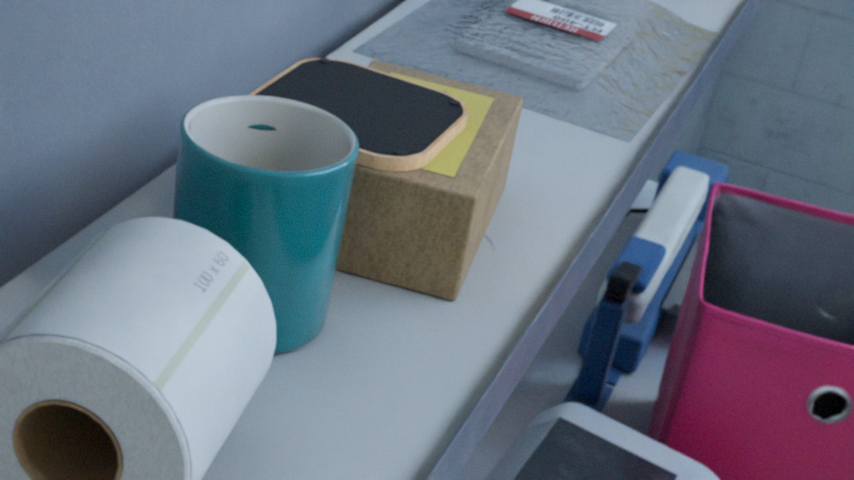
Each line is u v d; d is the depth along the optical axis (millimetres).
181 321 551
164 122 889
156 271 567
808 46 3908
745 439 1397
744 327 1346
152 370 524
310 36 1068
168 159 910
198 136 692
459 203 738
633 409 1696
